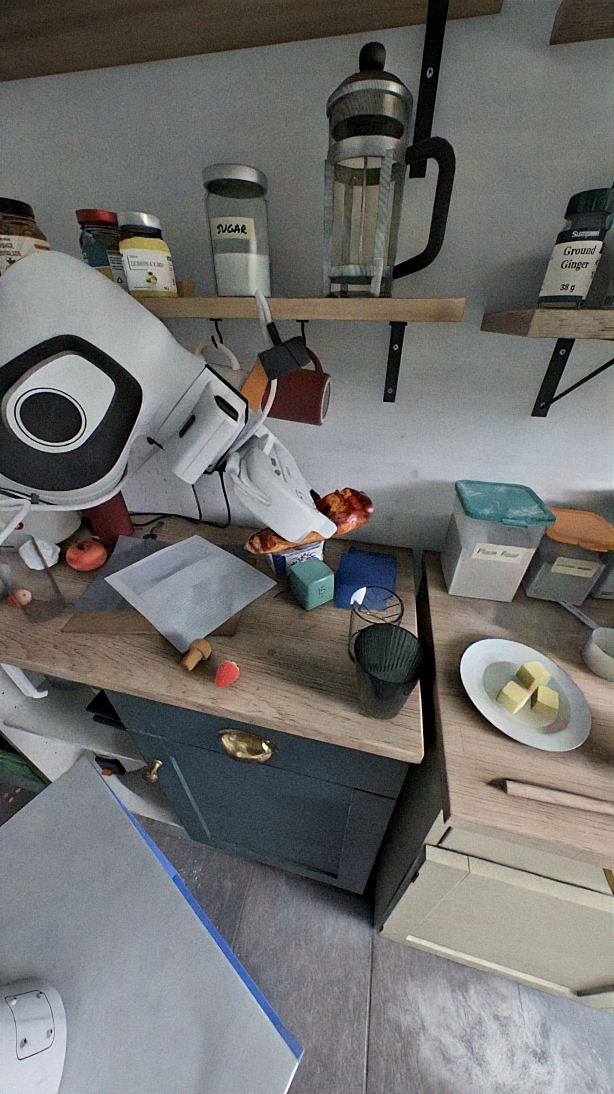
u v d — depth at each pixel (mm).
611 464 591
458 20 382
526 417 580
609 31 357
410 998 775
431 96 412
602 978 619
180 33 404
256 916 879
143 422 274
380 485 707
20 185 560
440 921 651
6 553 732
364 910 890
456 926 645
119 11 376
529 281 487
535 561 623
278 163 478
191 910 404
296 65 426
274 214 509
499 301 506
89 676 488
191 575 667
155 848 737
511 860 451
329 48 413
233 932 856
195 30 399
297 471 380
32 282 222
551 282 364
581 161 417
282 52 423
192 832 887
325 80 427
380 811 551
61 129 510
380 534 772
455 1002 772
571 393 548
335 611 599
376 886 906
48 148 526
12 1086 277
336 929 862
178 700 465
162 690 469
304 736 442
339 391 625
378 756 455
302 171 477
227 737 505
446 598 630
